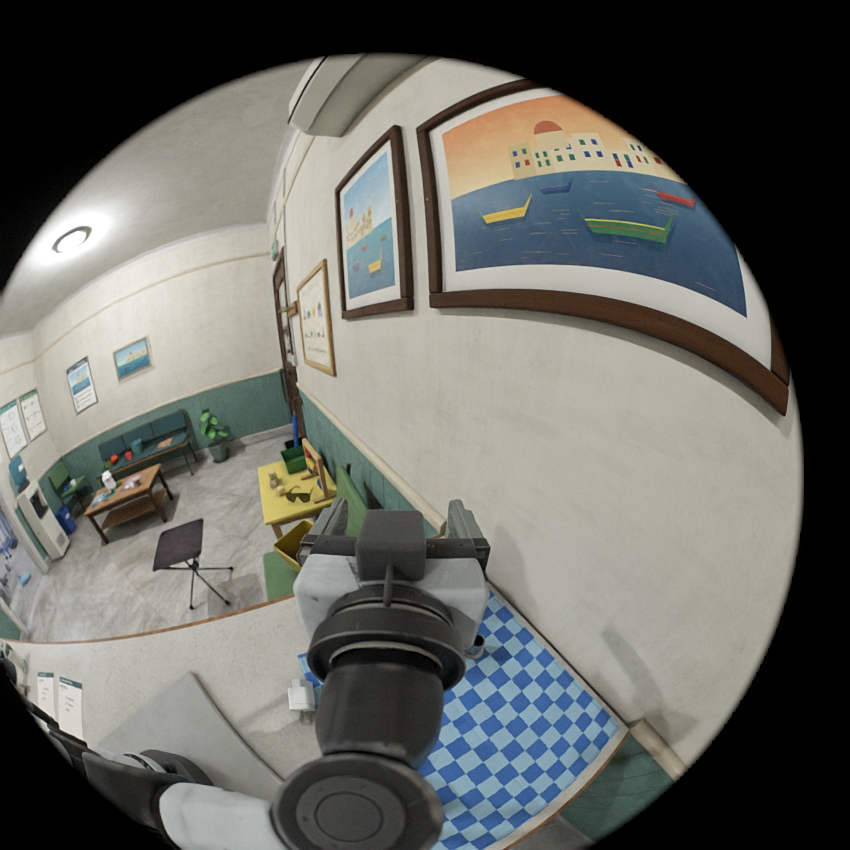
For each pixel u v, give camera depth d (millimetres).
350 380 922
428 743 52
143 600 1235
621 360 173
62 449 1719
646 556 187
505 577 450
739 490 64
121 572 1398
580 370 226
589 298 164
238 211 1462
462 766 190
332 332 955
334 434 1346
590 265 147
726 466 80
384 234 425
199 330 2349
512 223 194
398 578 115
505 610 411
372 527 123
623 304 133
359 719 56
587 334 199
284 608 441
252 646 367
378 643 84
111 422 2159
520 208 170
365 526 125
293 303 1444
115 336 1708
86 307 1186
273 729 243
